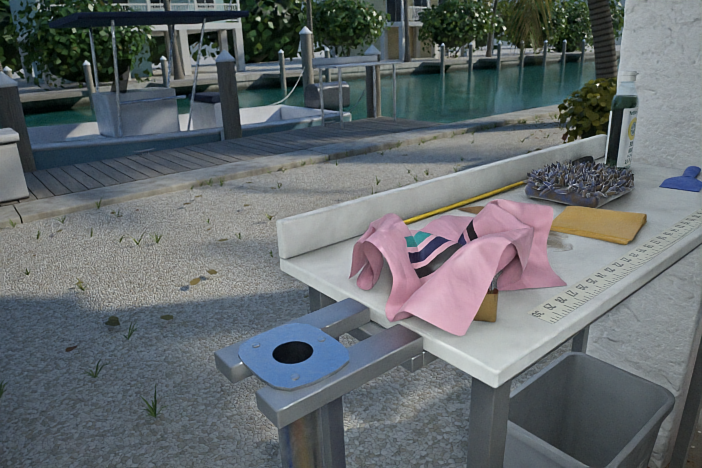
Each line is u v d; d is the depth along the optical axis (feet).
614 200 3.277
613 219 2.863
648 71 4.079
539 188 3.232
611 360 4.969
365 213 2.818
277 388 1.590
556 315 1.945
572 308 1.990
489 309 1.897
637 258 2.409
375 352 1.770
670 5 3.834
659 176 3.797
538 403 4.218
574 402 4.532
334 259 2.542
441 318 1.804
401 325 1.933
